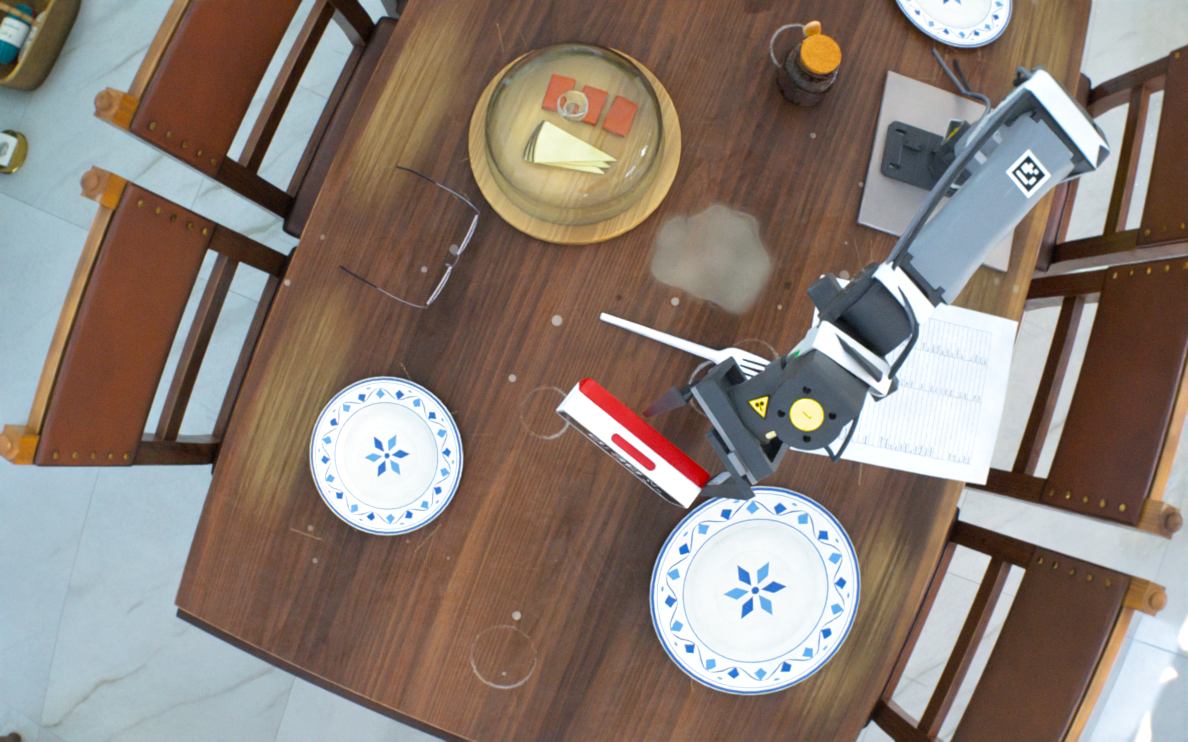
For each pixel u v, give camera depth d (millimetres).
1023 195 680
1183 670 1847
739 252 1121
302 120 1898
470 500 1110
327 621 1104
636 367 1116
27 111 1902
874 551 1107
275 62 1903
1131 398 1026
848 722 1099
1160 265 1040
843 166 1126
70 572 1859
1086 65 1904
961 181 1059
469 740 1123
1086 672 937
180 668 1851
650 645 1103
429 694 1101
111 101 913
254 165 1279
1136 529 954
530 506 1110
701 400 799
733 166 1126
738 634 1099
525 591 1106
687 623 1088
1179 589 1855
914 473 1111
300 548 1108
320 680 1126
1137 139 1261
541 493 1110
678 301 1119
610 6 1134
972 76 1131
